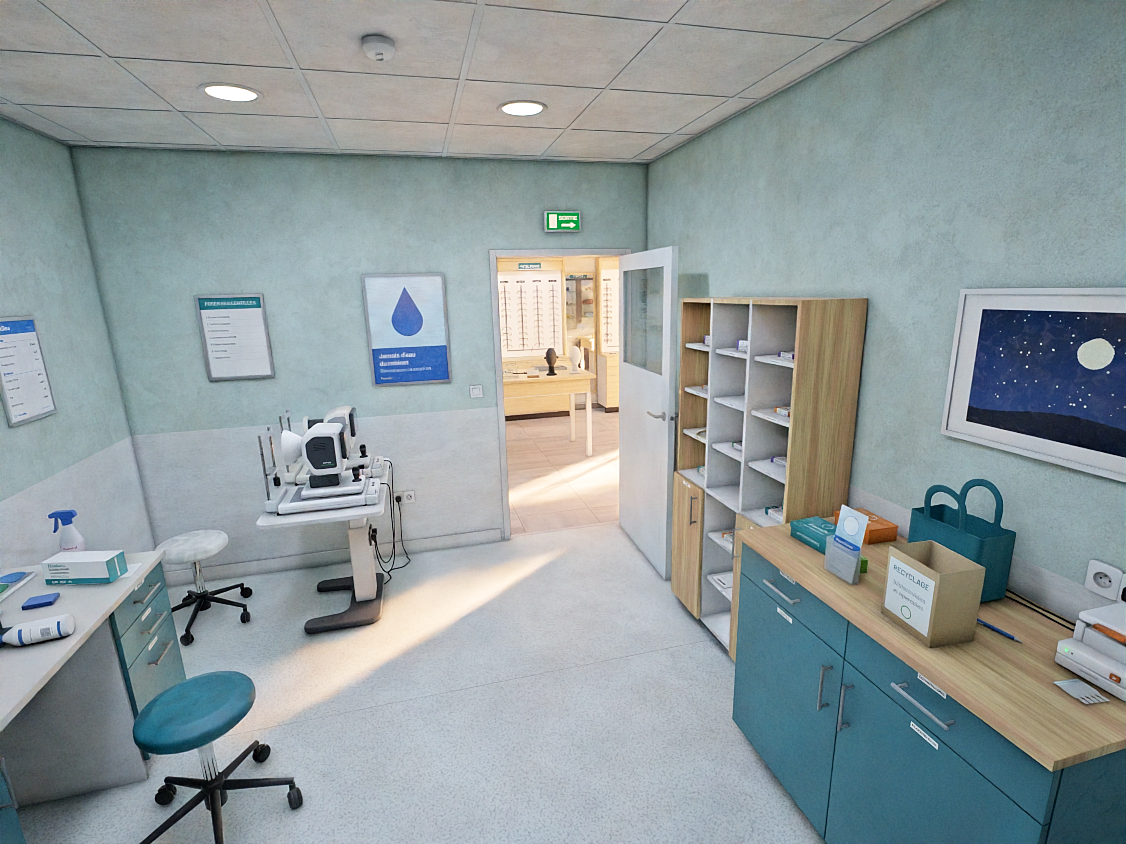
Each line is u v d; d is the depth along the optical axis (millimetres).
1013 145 1504
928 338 1803
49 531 2522
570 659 2741
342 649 2865
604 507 4631
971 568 1371
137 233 3090
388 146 3128
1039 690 1210
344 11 1625
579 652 2792
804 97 2254
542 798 1995
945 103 1679
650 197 3730
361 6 1599
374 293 3463
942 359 1762
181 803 2011
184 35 1745
